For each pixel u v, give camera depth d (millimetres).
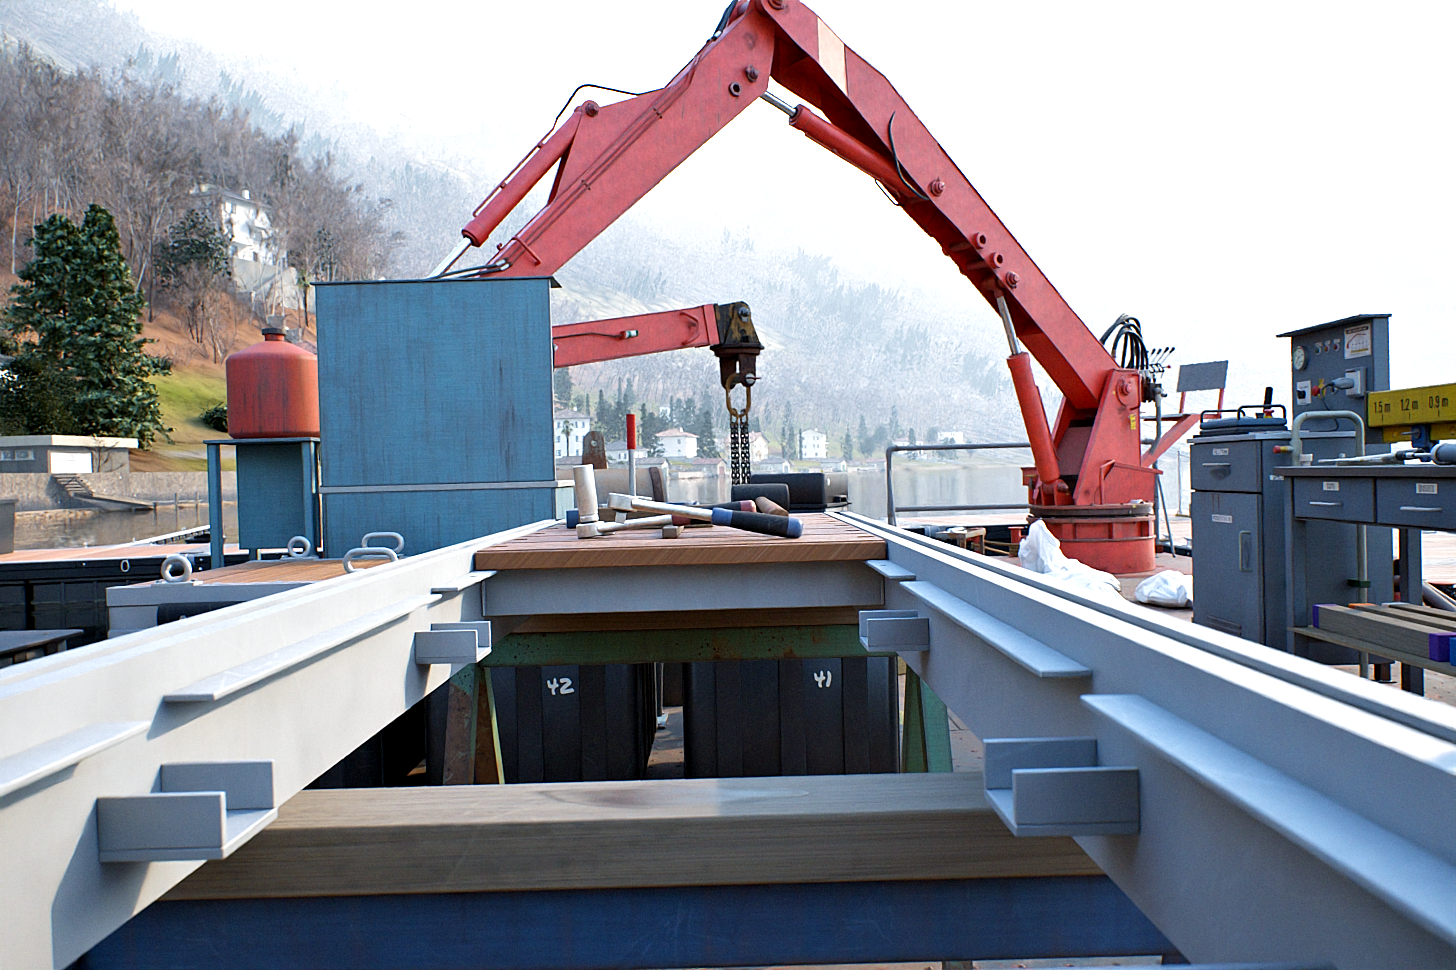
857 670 2635
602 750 2636
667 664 3982
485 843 705
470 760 1819
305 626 807
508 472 3540
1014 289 7897
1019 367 8044
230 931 721
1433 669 3043
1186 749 431
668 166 6393
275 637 753
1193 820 475
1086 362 8316
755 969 1878
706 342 6551
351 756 2641
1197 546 4592
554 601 1389
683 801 739
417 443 3537
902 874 706
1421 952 319
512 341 3533
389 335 3532
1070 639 639
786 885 721
